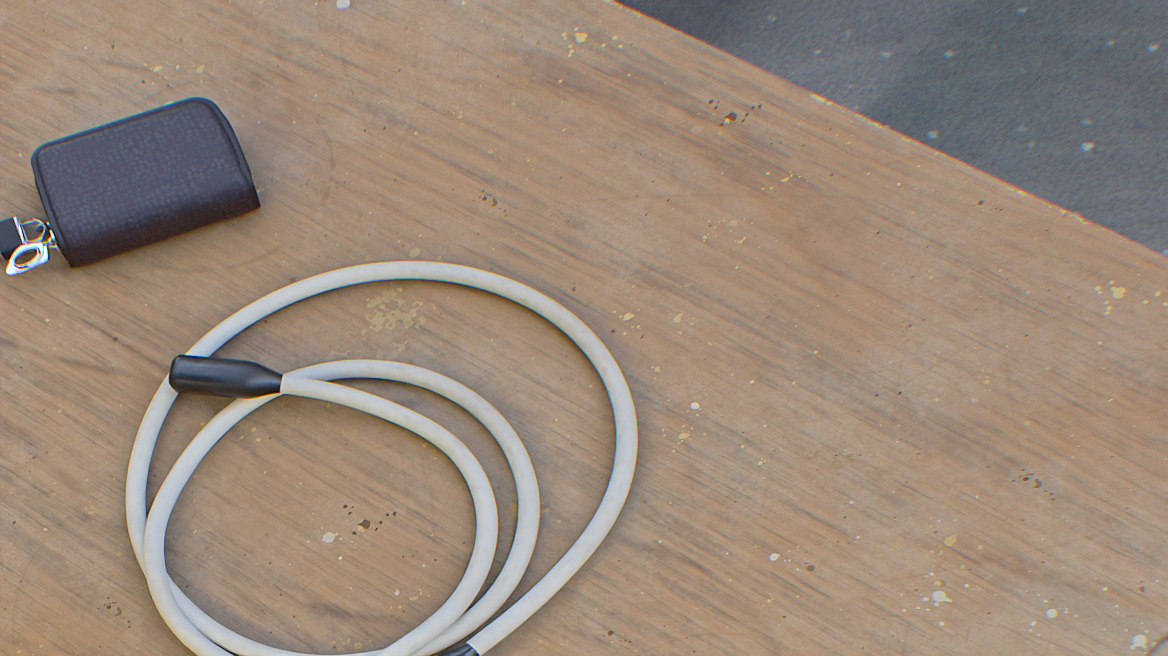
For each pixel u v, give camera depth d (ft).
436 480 1.973
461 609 1.882
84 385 2.083
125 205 2.058
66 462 2.053
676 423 1.951
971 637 1.823
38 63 2.245
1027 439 1.882
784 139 2.044
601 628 1.888
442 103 2.132
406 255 2.072
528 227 2.059
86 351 2.097
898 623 1.840
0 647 1.990
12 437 2.075
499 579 1.897
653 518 1.919
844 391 1.932
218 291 2.096
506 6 2.163
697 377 1.965
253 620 1.953
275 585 1.962
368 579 1.947
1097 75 5.227
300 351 2.053
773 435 1.928
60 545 2.019
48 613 1.994
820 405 1.931
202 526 2.000
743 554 1.890
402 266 2.037
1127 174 5.109
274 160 2.143
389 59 2.165
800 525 1.891
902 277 1.965
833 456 1.910
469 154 2.103
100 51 2.236
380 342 2.040
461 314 2.036
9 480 2.057
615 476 1.915
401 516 1.966
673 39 2.111
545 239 2.050
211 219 2.094
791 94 2.062
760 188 2.029
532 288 2.009
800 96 2.059
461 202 2.084
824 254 1.989
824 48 5.400
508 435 1.948
